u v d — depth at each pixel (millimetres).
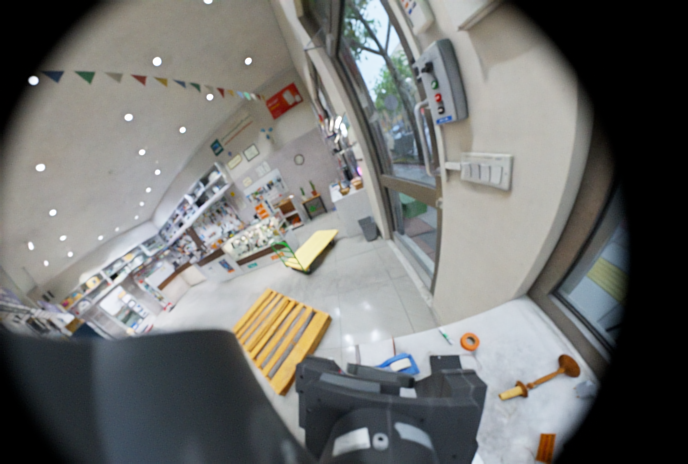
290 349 1221
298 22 602
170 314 3800
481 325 249
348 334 1097
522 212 161
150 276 3900
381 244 1808
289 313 1619
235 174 3839
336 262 1985
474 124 193
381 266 1513
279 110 2763
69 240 1670
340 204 2021
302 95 2517
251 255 2932
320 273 1960
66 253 1768
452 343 261
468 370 56
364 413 53
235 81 1902
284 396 877
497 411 106
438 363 243
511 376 129
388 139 814
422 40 153
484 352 204
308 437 63
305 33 669
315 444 59
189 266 4434
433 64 163
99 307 2712
